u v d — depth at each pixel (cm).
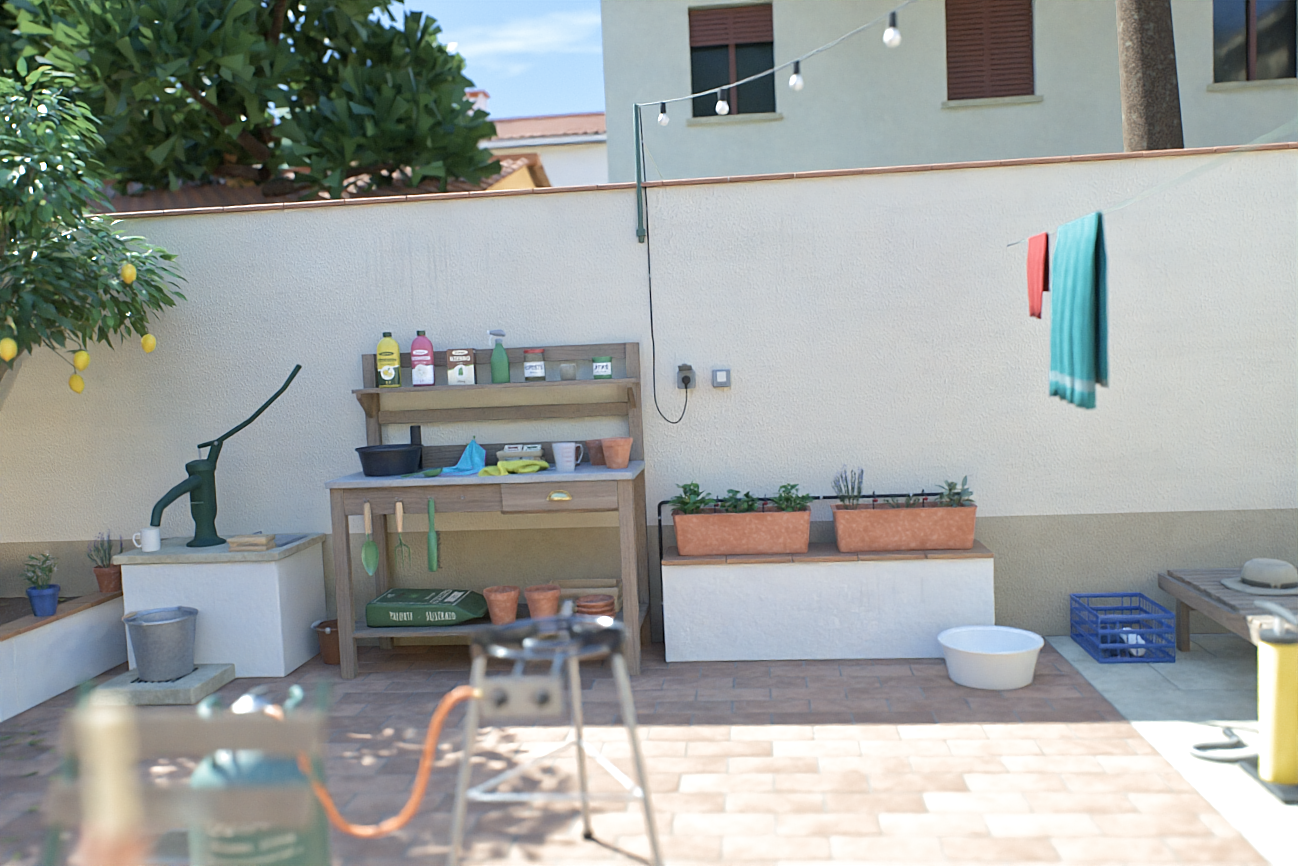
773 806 311.8
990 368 474.4
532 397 496.3
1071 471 474.0
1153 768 327.6
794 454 485.9
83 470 521.4
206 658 468.5
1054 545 477.1
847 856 279.1
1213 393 465.6
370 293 500.6
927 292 474.8
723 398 487.3
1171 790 311.1
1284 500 465.8
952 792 316.8
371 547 453.5
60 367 518.8
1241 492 467.3
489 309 495.4
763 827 298.4
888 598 452.4
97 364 516.8
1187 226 461.7
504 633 255.3
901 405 479.5
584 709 406.1
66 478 522.6
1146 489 471.3
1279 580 410.1
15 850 304.1
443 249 495.5
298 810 152.4
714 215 481.9
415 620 462.8
